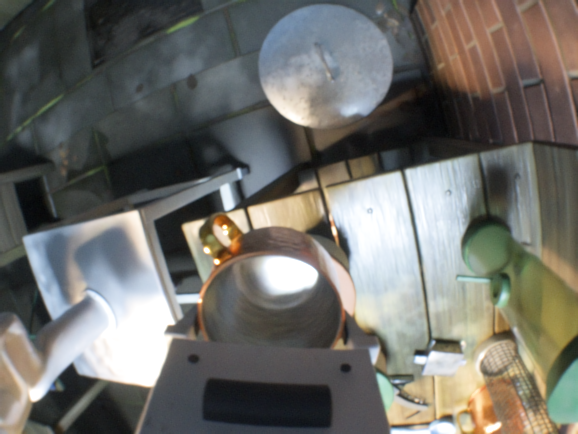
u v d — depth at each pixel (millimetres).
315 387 146
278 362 174
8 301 1867
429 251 416
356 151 1192
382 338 460
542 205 361
